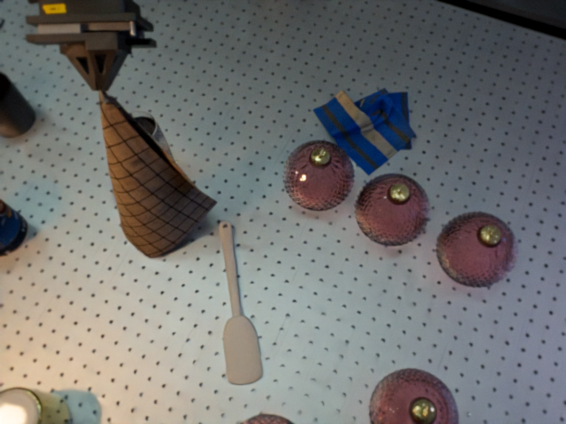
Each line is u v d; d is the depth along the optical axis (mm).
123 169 637
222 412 748
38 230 867
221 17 1052
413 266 833
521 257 837
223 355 780
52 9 481
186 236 859
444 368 780
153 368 774
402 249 845
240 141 933
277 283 825
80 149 938
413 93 970
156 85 985
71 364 778
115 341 791
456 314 801
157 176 670
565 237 850
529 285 818
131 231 777
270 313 805
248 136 937
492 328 791
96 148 931
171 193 718
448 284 820
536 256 837
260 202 883
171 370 779
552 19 1809
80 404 761
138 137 592
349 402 751
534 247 850
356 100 965
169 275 832
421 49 1012
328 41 1023
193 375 769
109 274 834
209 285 825
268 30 1037
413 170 904
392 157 915
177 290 822
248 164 913
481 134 932
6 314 810
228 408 750
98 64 506
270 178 901
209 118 953
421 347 781
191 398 756
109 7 482
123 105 968
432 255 840
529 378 761
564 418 739
